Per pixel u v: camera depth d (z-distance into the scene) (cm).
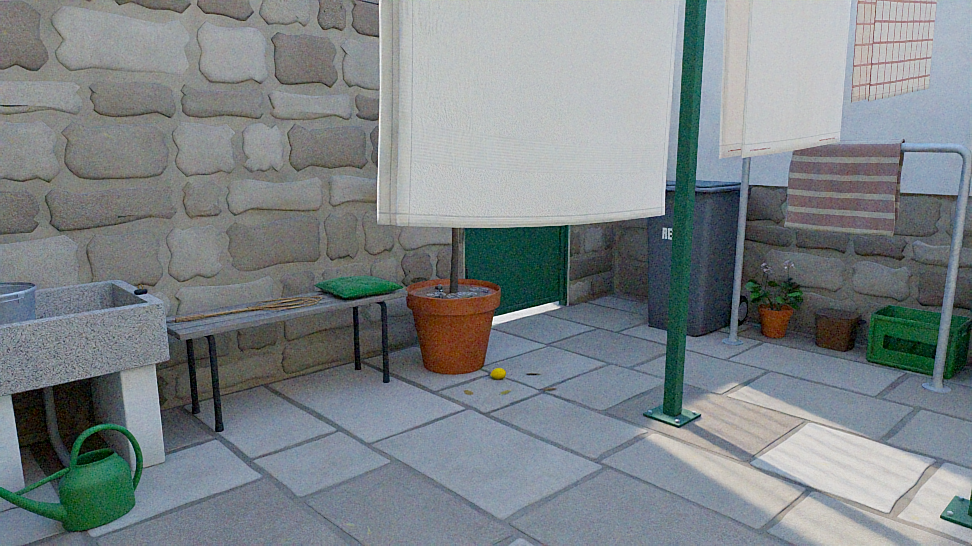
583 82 84.6
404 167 67.6
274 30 315.0
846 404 310.4
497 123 75.8
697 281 406.7
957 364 348.8
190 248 302.2
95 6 264.8
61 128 263.1
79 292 269.4
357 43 344.5
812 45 127.6
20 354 214.7
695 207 398.8
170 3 282.1
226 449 265.9
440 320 338.3
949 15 347.9
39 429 271.9
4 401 217.0
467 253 420.0
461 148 72.7
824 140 139.4
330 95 339.4
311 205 339.9
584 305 493.4
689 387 331.5
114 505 215.6
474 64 72.2
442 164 71.2
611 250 520.9
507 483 239.7
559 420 293.0
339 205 352.2
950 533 209.4
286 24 318.0
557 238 479.3
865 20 153.9
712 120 449.9
